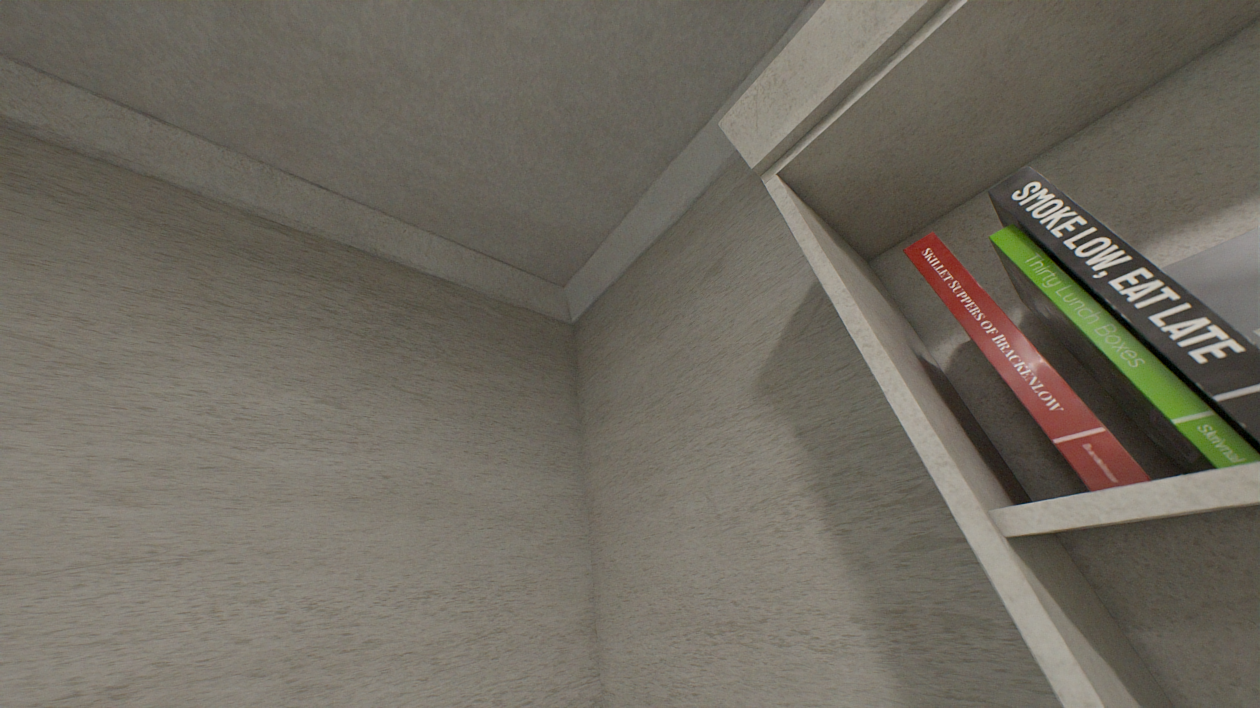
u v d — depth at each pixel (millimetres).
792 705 588
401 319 1068
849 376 640
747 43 861
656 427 981
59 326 663
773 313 787
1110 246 280
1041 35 385
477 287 1284
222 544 654
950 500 278
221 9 720
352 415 874
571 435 1233
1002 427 471
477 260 1272
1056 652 225
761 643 647
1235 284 296
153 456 655
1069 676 220
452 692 742
